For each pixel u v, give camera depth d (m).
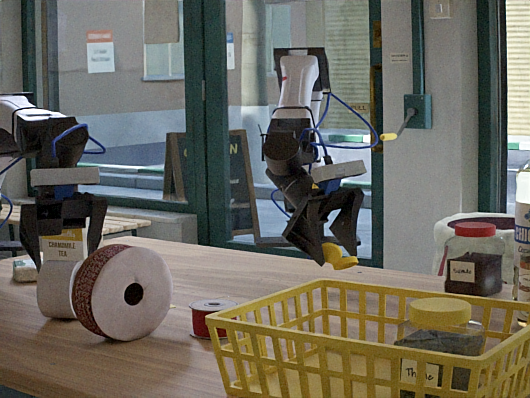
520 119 15.056
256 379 1.049
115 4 13.644
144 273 1.226
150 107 14.414
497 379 0.874
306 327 1.275
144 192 8.469
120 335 1.204
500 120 3.561
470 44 3.335
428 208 3.458
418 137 3.440
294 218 1.505
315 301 1.420
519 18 14.764
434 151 3.408
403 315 1.104
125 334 1.210
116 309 1.195
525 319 1.233
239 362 0.985
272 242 1.866
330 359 1.120
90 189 8.763
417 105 3.366
